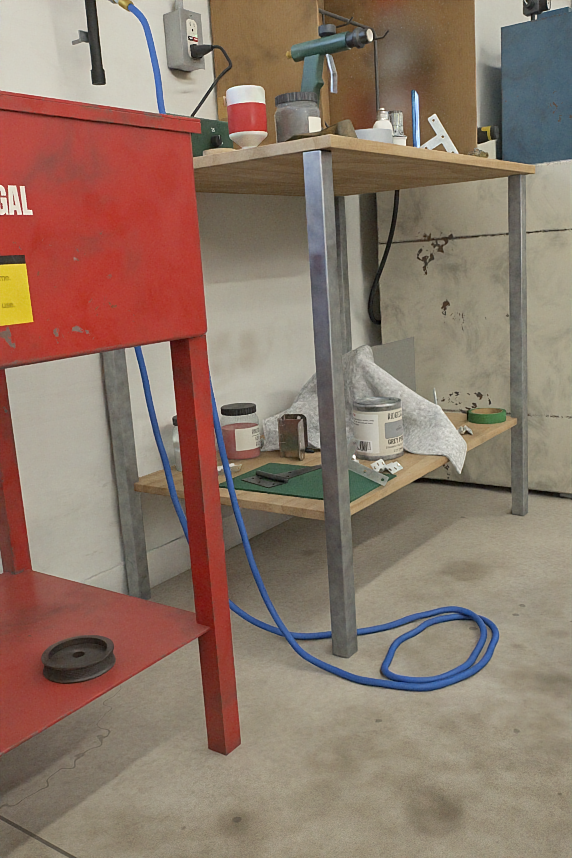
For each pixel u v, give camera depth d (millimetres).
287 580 1861
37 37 1540
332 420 1393
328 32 1609
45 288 882
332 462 1411
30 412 1582
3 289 839
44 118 867
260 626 1557
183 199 1045
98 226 935
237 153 1393
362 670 1436
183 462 1140
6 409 1401
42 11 1545
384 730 1251
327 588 1801
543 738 1204
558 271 2185
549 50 2946
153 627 1187
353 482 1623
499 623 1579
